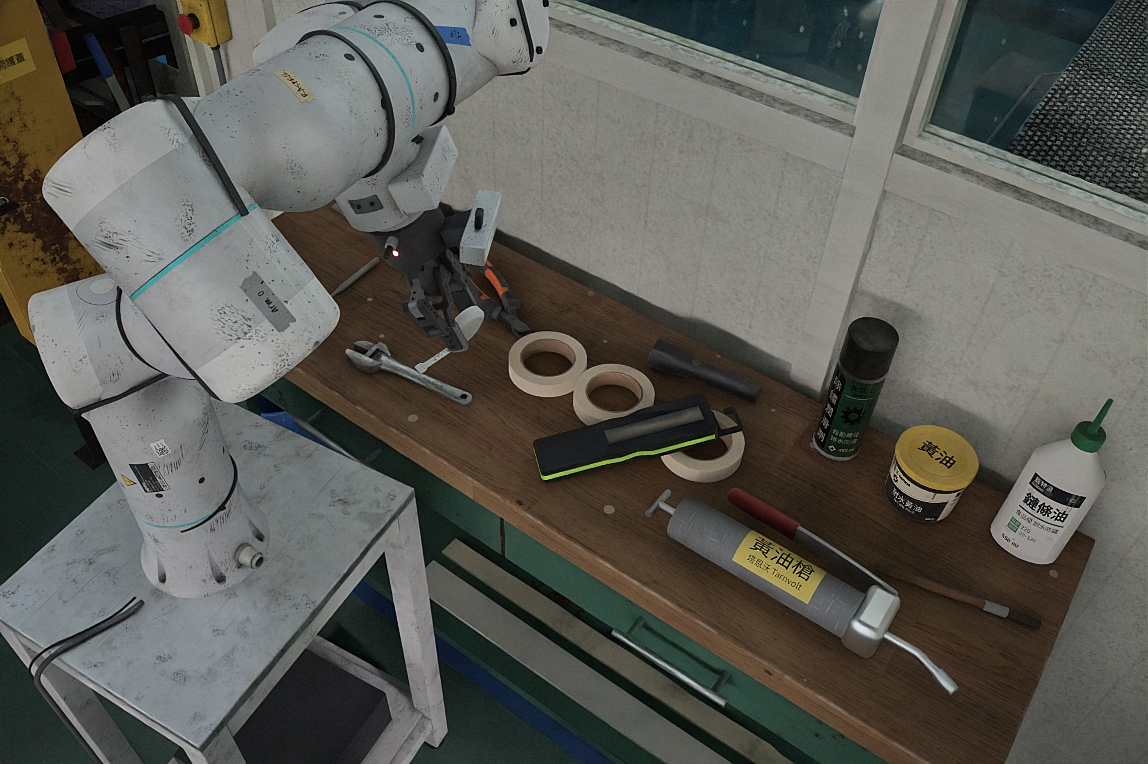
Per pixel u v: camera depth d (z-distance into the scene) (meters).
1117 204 1.028
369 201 0.880
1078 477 1.064
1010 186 1.070
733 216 1.337
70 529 1.205
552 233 1.587
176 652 1.089
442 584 1.813
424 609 1.465
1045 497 1.102
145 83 1.921
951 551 1.187
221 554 1.131
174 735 1.031
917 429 1.218
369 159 0.678
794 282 1.337
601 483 1.247
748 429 1.325
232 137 0.590
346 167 0.649
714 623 1.103
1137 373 1.099
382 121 0.675
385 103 0.675
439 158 0.897
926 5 0.990
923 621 1.114
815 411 1.354
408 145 0.876
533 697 1.665
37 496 2.175
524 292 1.519
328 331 0.607
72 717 1.301
